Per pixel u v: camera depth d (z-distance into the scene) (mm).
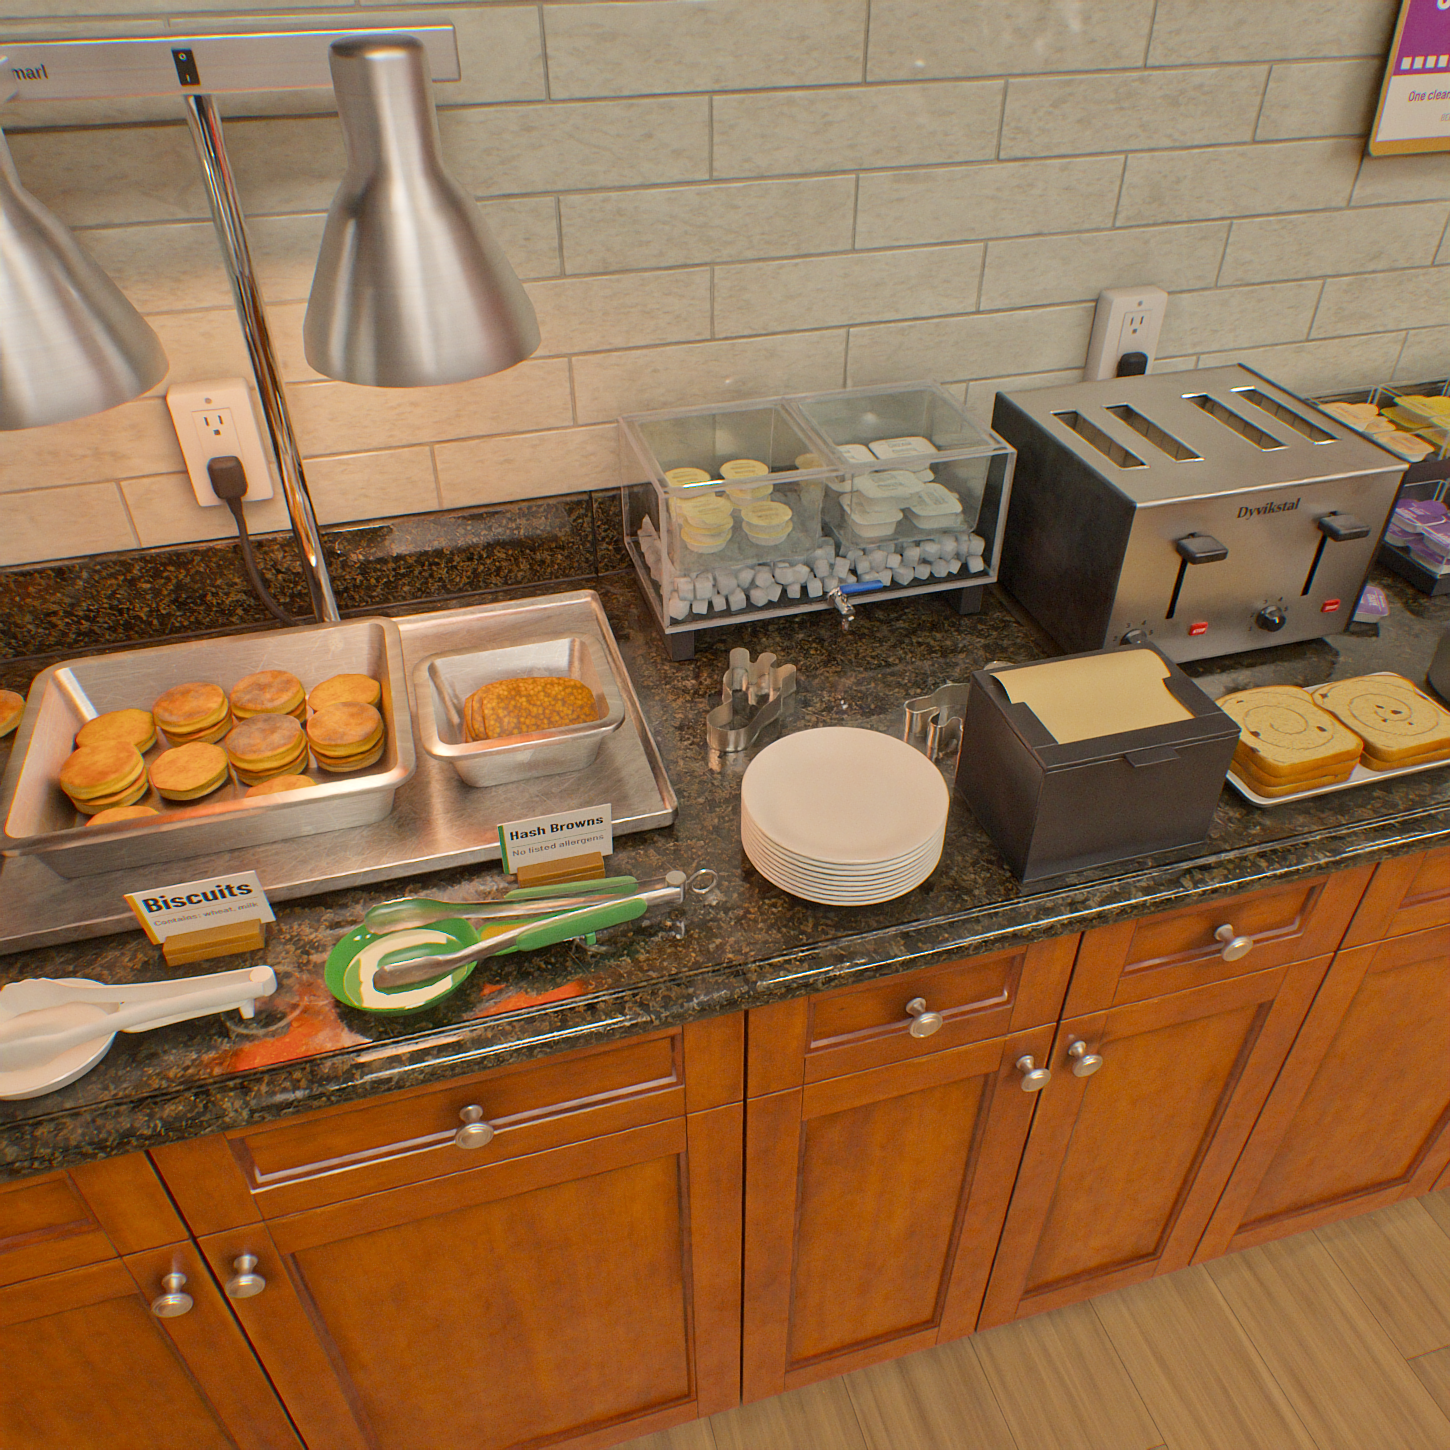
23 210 752
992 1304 1430
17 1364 969
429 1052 844
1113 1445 1463
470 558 1303
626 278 1181
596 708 1054
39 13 931
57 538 1177
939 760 1094
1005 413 1248
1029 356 1363
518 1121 956
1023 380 1380
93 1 936
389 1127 922
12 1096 792
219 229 955
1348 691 1130
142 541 1203
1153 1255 1488
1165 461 1128
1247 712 1083
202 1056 833
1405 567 1345
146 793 1034
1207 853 995
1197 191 1299
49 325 758
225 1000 841
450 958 855
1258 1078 1271
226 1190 900
